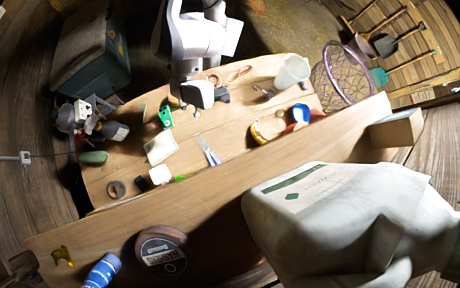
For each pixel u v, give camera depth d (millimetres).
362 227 54
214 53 322
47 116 633
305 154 204
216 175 183
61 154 706
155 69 1447
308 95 760
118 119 590
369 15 1336
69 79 654
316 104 764
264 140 659
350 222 58
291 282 65
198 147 649
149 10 1334
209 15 587
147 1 1189
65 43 551
